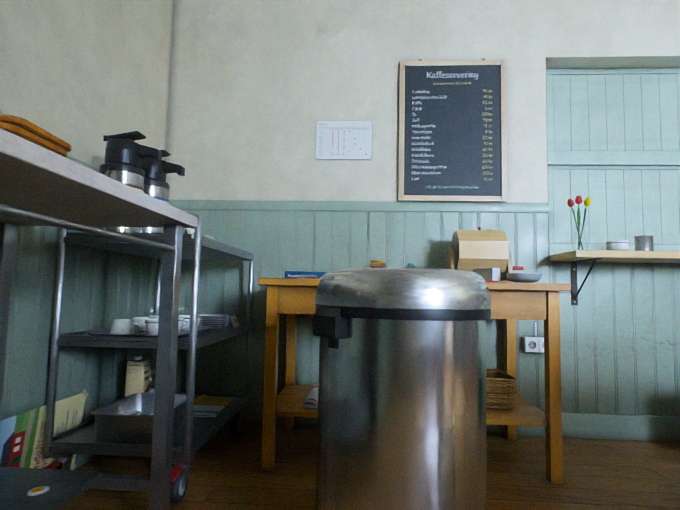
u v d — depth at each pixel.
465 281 0.923
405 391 0.875
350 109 2.352
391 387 0.880
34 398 1.455
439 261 2.259
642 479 1.672
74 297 1.650
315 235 2.307
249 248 2.323
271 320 1.722
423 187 2.284
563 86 2.425
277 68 2.395
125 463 1.721
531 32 2.327
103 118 1.817
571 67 2.407
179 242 1.225
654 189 2.374
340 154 2.330
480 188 2.266
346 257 2.288
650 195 2.372
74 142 1.638
